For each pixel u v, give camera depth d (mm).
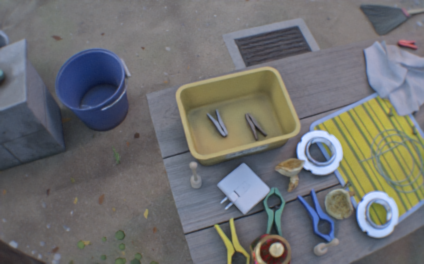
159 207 1272
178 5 1667
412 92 800
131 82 1488
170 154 764
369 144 765
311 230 694
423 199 707
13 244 1196
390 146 762
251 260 672
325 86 831
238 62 1523
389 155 753
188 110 796
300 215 707
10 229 1225
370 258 1179
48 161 1345
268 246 575
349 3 1683
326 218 687
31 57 1560
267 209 697
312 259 669
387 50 877
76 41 1589
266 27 1604
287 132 751
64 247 1206
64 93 1278
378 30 1610
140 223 1248
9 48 1061
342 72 848
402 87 823
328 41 1575
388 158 750
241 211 712
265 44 1562
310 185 733
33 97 1110
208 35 1587
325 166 733
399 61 841
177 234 1232
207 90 762
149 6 1668
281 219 704
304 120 794
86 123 1332
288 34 1587
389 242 676
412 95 796
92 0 1699
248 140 772
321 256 671
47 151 1313
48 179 1314
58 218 1251
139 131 1395
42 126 1161
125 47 1565
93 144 1374
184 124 703
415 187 720
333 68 852
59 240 1216
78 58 1289
